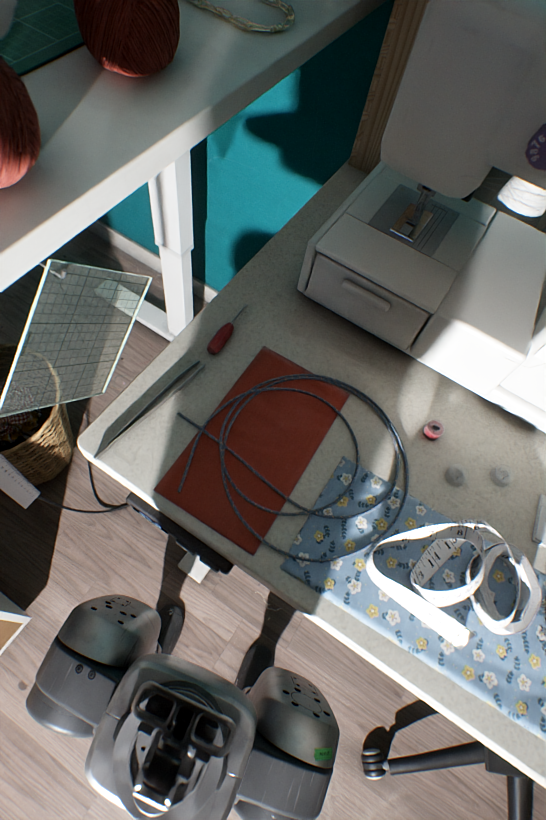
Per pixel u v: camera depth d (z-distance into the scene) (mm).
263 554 411
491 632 399
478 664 386
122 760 349
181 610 1121
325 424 478
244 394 479
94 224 1650
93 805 946
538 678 386
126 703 401
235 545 412
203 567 1154
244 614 1146
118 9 352
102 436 447
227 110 422
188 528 423
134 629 500
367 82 826
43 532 1187
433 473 466
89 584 1141
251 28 461
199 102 399
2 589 1115
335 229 482
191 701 356
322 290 508
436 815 998
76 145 355
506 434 497
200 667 450
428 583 413
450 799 1014
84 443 442
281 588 399
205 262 1468
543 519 449
